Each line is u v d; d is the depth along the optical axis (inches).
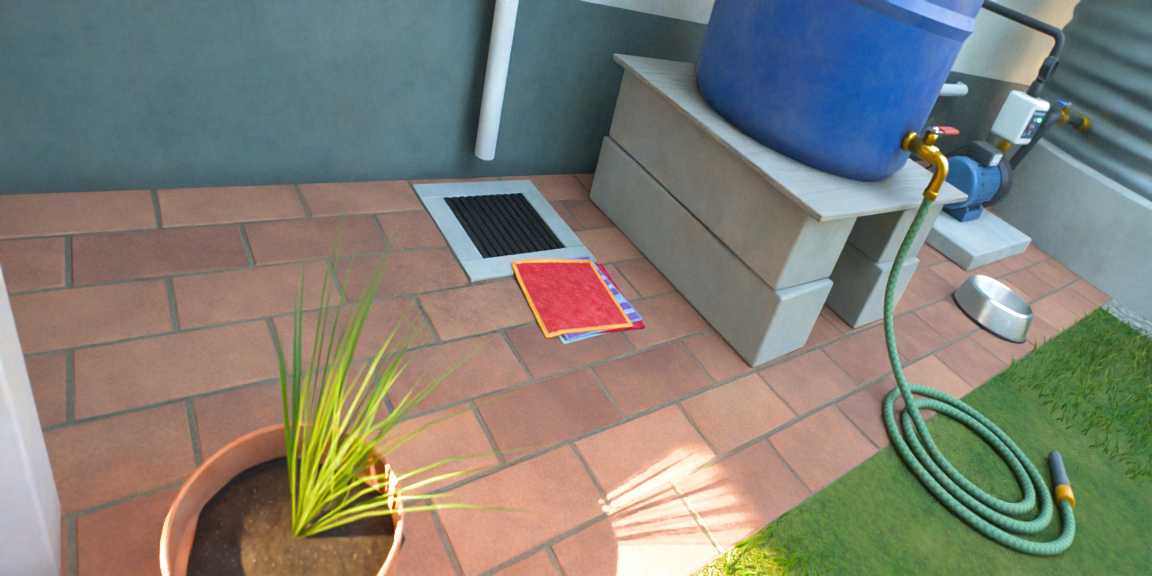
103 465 25.29
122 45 34.97
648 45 58.54
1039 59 121.74
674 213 49.13
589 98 57.38
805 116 42.88
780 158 44.16
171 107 37.85
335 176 46.31
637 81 51.04
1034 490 44.30
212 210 39.68
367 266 40.24
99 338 29.82
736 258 44.77
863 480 39.34
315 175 45.36
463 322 38.95
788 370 46.24
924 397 49.31
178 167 39.70
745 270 44.19
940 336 58.66
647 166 51.13
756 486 35.96
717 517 33.26
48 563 21.09
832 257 44.99
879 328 56.04
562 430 34.59
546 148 57.23
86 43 33.99
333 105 43.66
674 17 59.19
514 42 49.82
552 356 39.12
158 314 32.03
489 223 48.69
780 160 43.80
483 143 49.85
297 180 44.74
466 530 28.11
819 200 39.87
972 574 35.97
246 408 29.41
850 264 53.76
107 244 34.64
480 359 36.90
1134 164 83.34
